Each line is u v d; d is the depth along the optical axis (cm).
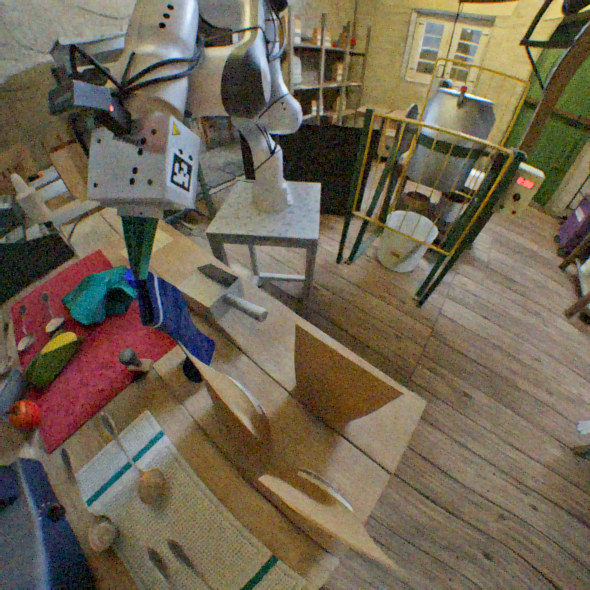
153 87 19.8
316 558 24.8
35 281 57.1
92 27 100.7
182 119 25.1
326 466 32.9
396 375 128.5
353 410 28.4
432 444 104.1
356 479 31.6
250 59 25.2
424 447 103.4
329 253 197.7
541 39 163.7
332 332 147.1
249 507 29.1
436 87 144.5
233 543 25.7
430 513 84.2
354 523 18.6
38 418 32.1
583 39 81.9
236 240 82.2
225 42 411.9
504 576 62.6
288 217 86.5
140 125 20.8
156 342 45.7
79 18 94.5
